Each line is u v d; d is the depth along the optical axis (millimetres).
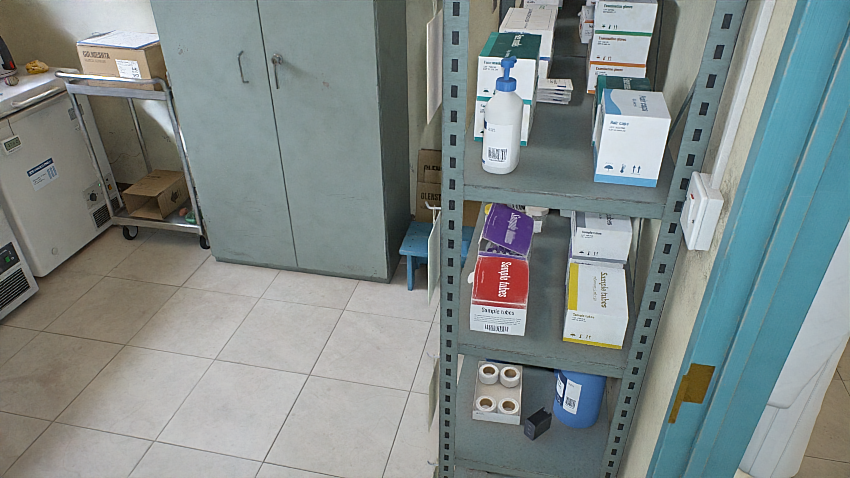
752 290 773
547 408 1498
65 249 2870
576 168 1036
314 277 2813
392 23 2320
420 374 2279
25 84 2624
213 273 2840
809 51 619
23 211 2612
